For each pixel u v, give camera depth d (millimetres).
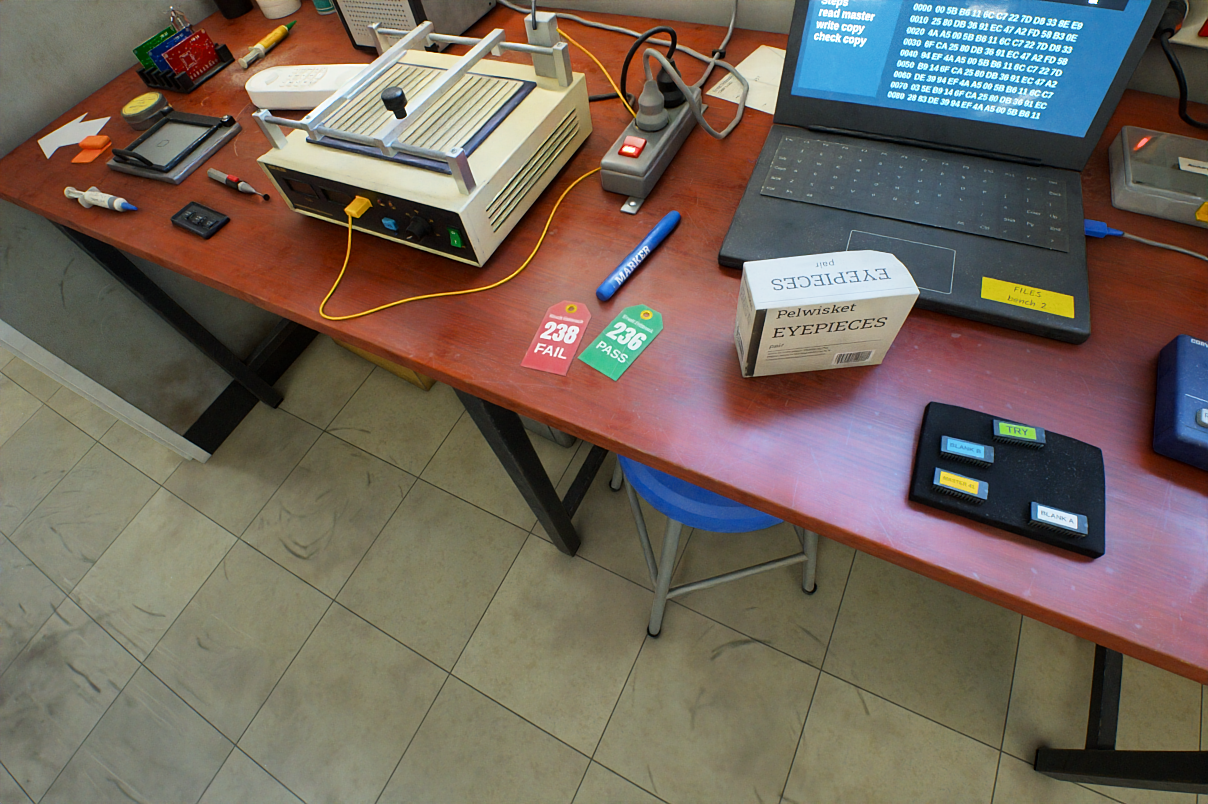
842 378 458
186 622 1202
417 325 544
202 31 887
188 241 666
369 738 1041
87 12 908
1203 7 511
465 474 1327
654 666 1057
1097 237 509
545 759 993
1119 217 519
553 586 1162
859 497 403
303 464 1393
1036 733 921
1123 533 366
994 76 514
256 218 673
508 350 514
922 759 925
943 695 972
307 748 1041
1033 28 480
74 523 1373
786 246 519
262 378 1506
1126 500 378
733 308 511
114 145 831
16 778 1051
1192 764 597
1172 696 918
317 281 596
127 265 1053
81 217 731
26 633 1224
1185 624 331
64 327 1045
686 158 637
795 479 416
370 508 1306
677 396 467
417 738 1033
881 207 531
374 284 583
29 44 854
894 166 561
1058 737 913
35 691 1148
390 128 507
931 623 1039
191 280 1245
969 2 488
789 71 584
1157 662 336
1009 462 392
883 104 568
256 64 917
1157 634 331
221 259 638
